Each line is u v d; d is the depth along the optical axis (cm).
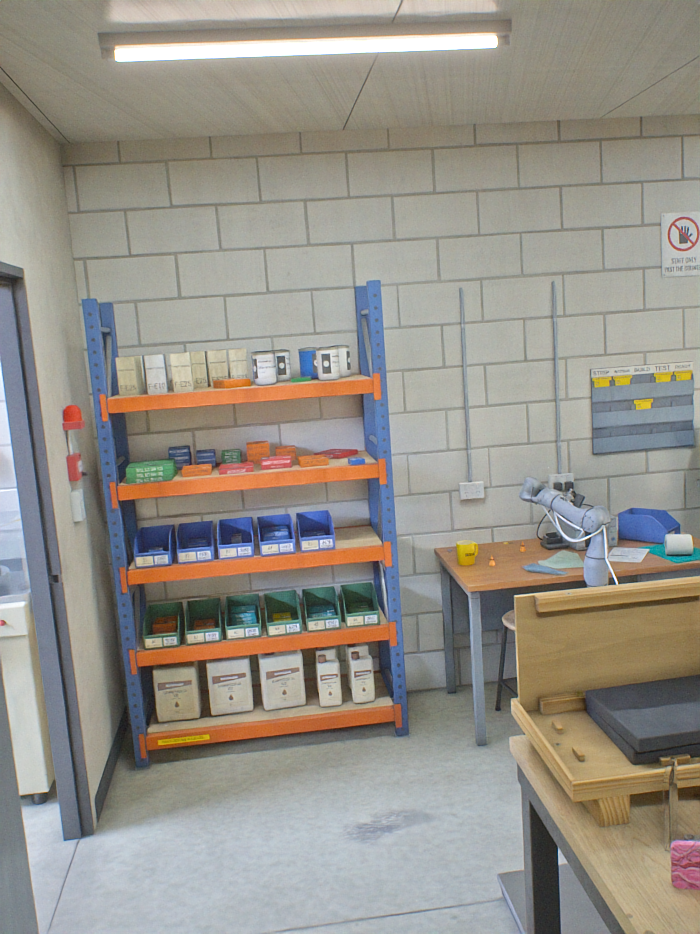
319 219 389.5
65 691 312.6
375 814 322.3
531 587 420.8
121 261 382.3
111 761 365.2
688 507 431.2
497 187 396.7
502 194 397.3
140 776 363.1
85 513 358.7
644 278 411.2
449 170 393.0
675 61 314.4
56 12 228.5
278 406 399.9
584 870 158.2
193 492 354.6
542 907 197.1
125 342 387.6
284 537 377.3
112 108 323.8
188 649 364.2
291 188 386.0
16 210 289.4
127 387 356.9
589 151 399.1
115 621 405.7
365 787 341.8
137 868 299.3
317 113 352.9
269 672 381.9
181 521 402.5
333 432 404.6
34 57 262.0
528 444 416.7
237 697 383.5
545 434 416.8
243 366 377.8
